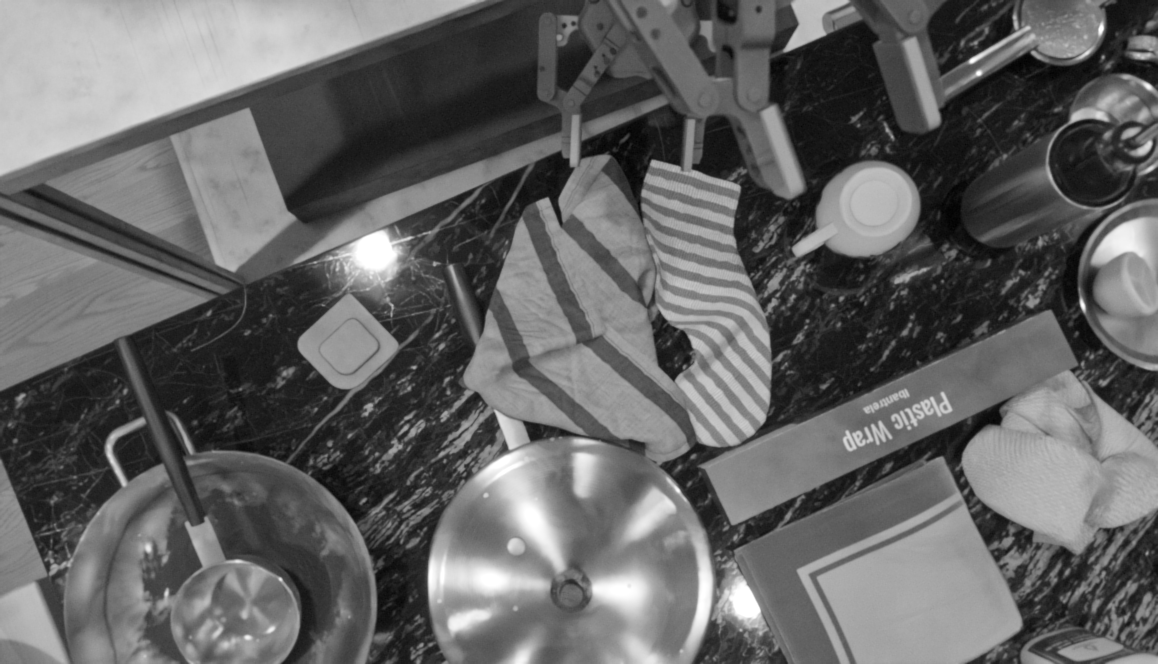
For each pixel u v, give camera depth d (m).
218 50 0.874
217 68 0.873
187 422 0.867
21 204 0.946
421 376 0.869
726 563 0.858
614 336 0.850
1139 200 0.878
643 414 0.843
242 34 0.875
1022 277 0.874
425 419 0.867
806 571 0.844
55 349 1.789
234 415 0.868
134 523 0.816
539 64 0.705
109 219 1.154
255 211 1.653
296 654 0.837
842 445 0.816
